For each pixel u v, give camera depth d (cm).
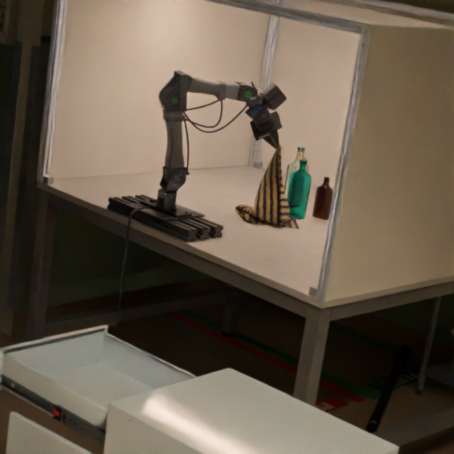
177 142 382.0
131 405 263.2
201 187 450.1
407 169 344.3
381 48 319.1
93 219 404.8
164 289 542.0
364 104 320.8
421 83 337.1
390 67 324.4
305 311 340.3
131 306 470.6
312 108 478.6
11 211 473.3
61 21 408.8
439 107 347.1
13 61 495.3
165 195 386.3
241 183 466.8
